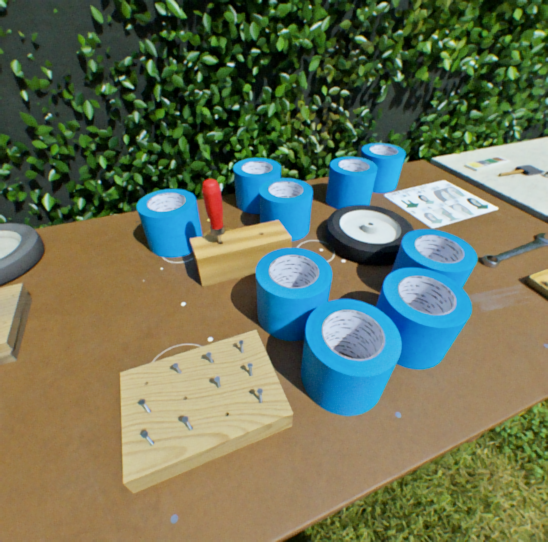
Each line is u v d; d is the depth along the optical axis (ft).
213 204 1.746
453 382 1.508
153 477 1.139
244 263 2.006
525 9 3.066
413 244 1.794
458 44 3.055
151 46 2.225
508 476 3.305
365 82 3.062
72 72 2.195
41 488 1.169
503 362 1.593
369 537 2.849
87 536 1.066
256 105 2.794
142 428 1.217
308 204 2.260
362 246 2.105
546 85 3.955
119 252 2.263
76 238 2.391
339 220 2.361
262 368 1.420
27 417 1.367
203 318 1.800
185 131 2.558
